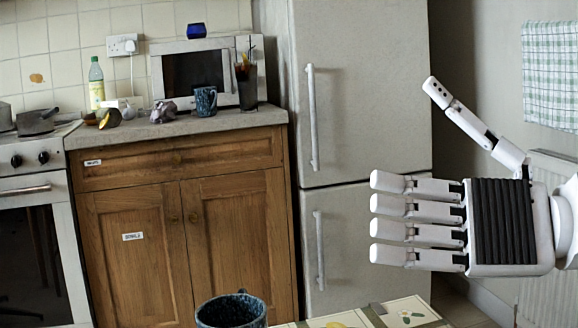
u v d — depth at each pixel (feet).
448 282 8.002
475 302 7.197
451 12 7.160
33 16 6.697
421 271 6.566
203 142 5.692
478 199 1.361
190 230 5.824
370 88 5.958
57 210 5.309
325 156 5.964
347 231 6.196
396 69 5.998
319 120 5.872
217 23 7.381
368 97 5.970
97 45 7.009
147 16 7.117
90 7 6.889
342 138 5.977
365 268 6.347
